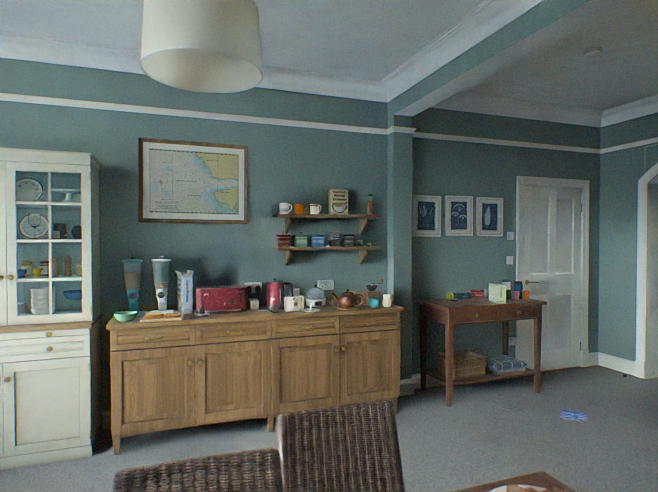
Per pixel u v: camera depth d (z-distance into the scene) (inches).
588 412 144.04
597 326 199.08
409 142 159.72
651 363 180.10
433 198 168.43
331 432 54.73
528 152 184.12
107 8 105.84
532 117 183.86
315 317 132.23
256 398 126.65
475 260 176.02
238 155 143.46
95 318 121.89
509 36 102.44
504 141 178.72
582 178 194.52
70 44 123.54
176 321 118.13
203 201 140.00
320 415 54.80
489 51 109.01
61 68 126.50
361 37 121.09
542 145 185.58
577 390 165.07
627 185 186.00
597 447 119.77
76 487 100.55
